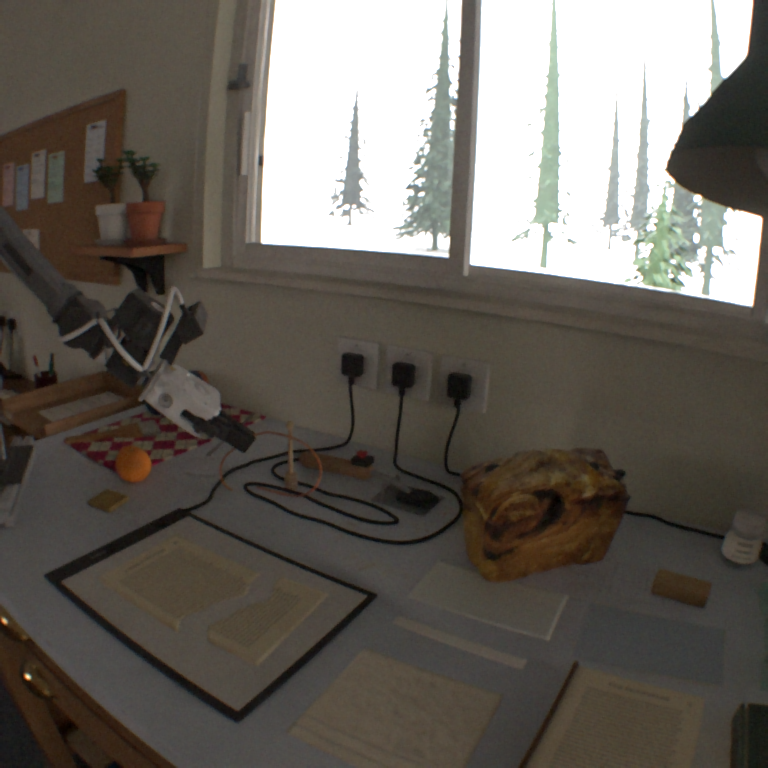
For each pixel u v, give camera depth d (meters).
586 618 0.584
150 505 0.778
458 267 0.958
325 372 1.069
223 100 1.106
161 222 1.212
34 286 0.667
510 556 0.645
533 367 0.874
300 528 0.761
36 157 1.443
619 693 0.437
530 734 0.427
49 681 0.617
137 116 1.193
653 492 0.817
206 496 0.823
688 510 0.793
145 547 0.665
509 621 0.588
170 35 1.095
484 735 0.429
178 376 0.763
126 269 1.311
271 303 1.098
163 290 1.243
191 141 1.120
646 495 0.823
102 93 1.250
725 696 0.442
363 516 0.804
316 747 0.408
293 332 1.086
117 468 0.820
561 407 0.865
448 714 0.454
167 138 1.155
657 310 0.807
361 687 0.484
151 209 1.093
